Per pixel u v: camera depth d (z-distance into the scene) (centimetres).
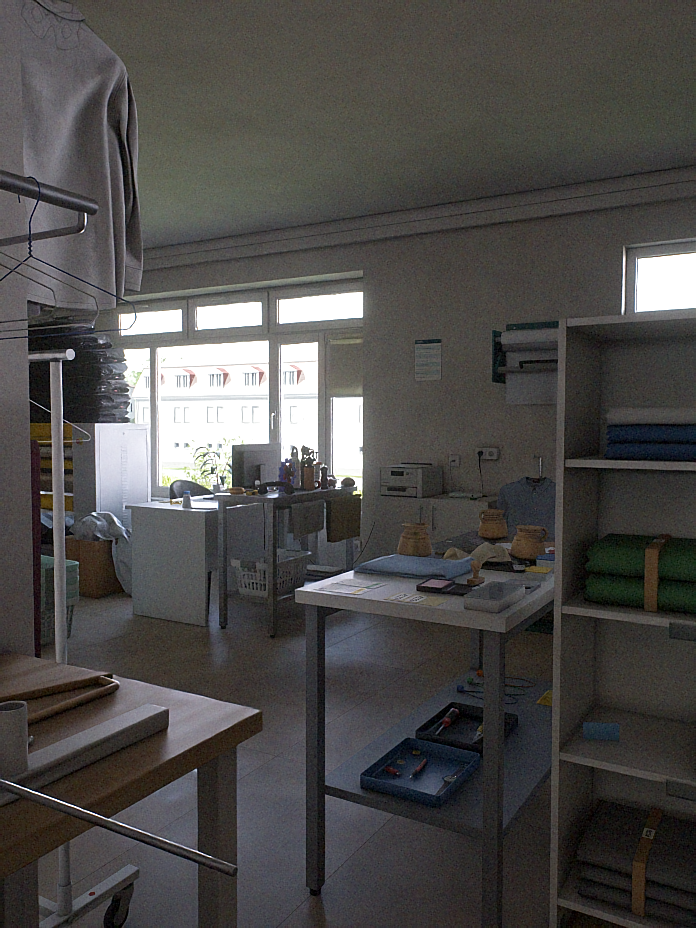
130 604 551.2
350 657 428.2
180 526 497.6
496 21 298.0
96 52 184.3
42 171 173.1
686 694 210.7
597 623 221.8
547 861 230.7
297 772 288.2
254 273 641.0
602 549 189.0
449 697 282.1
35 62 169.2
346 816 256.3
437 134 414.2
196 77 346.6
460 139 421.5
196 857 62.4
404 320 573.5
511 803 204.2
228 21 298.3
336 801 266.4
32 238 119.6
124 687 117.2
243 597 480.7
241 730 103.9
